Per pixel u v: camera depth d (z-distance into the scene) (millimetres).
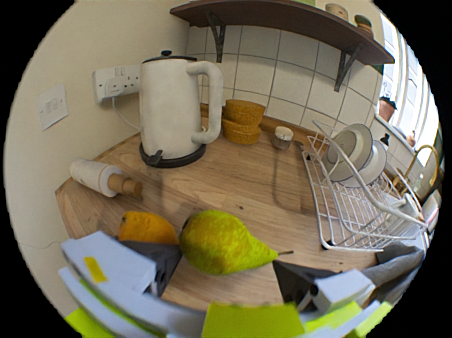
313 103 396
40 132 74
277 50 337
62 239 134
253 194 233
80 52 92
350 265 106
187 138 259
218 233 80
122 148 308
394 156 272
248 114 327
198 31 370
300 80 370
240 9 197
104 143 282
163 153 251
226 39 369
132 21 158
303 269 67
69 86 115
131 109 339
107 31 119
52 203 122
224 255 74
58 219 136
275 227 180
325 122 411
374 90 223
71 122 159
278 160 338
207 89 524
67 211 120
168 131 230
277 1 124
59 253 104
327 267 116
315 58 295
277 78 401
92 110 210
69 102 134
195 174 260
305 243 155
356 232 89
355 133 180
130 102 324
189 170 267
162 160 248
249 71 423
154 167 262
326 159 258
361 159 156
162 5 188
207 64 170
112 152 288
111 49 169
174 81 188
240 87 473
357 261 106
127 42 198
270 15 199
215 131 231
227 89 496
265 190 243
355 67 227
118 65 221
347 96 312
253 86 453
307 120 442
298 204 219
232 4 173
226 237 79
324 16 102
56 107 99
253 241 97
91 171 150
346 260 116
